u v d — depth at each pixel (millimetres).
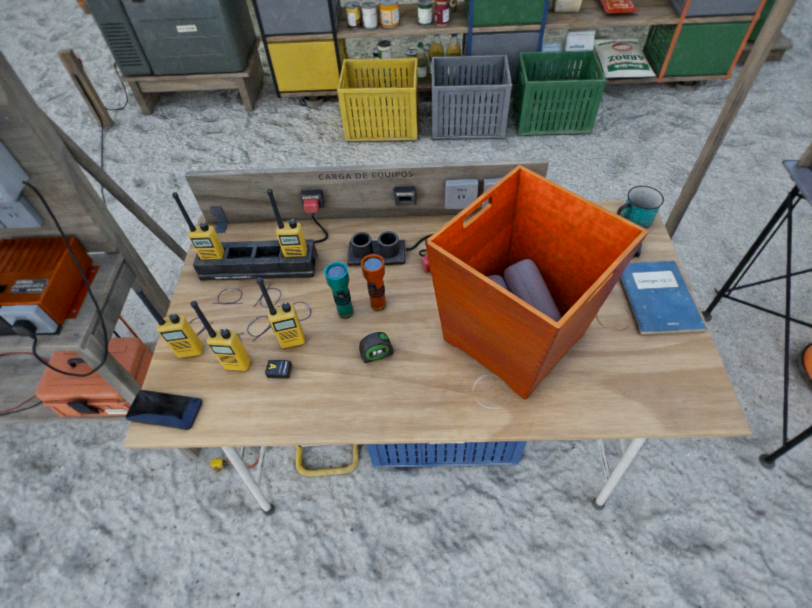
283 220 1474
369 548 1636
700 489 1702
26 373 1701
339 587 1574
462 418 1093
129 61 2862
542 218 1094
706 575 1553
